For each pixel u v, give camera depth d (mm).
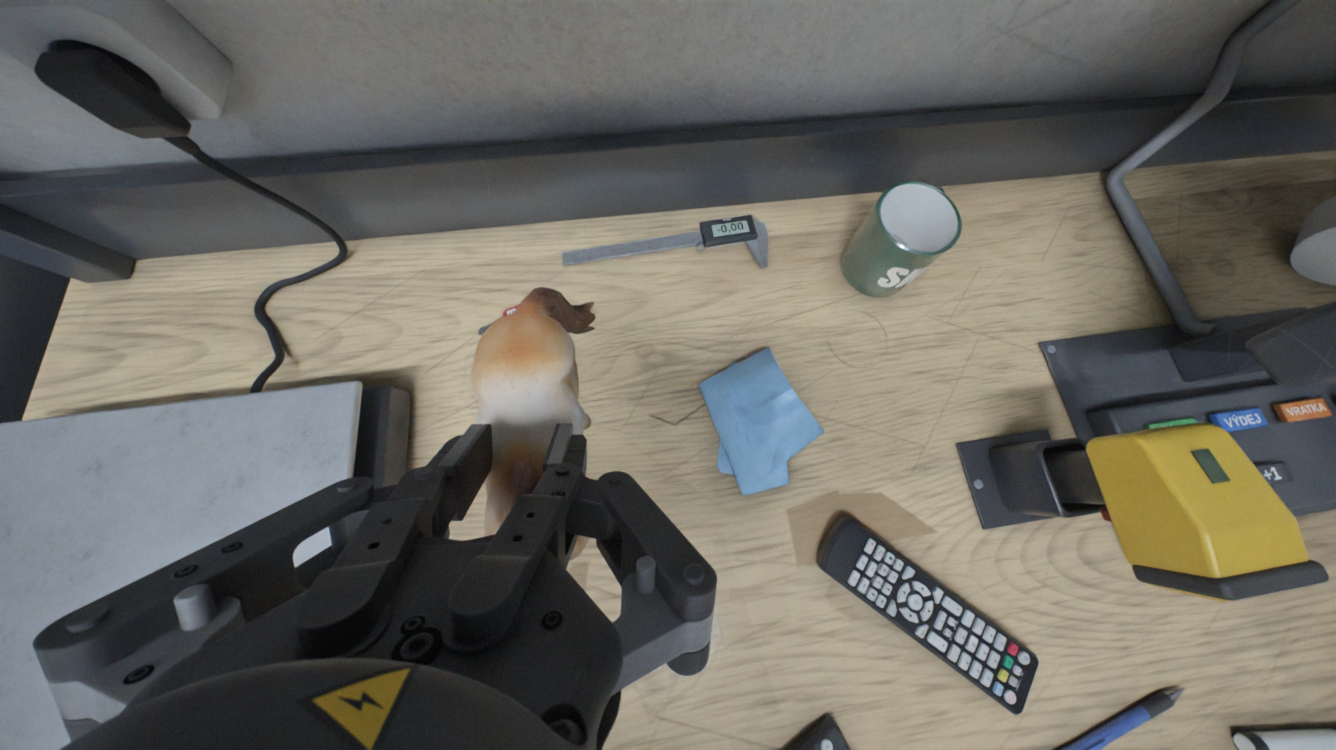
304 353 408
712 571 104
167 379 394
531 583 98
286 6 271
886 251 383
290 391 323
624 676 91
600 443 396
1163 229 507
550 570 102
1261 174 542
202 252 430
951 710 344
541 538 104
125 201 356
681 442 400
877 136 412
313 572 117
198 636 86
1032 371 441
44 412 379
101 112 255
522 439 182
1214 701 356
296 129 353
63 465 299
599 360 421
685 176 426
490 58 320
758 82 374
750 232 459
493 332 208
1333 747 337
